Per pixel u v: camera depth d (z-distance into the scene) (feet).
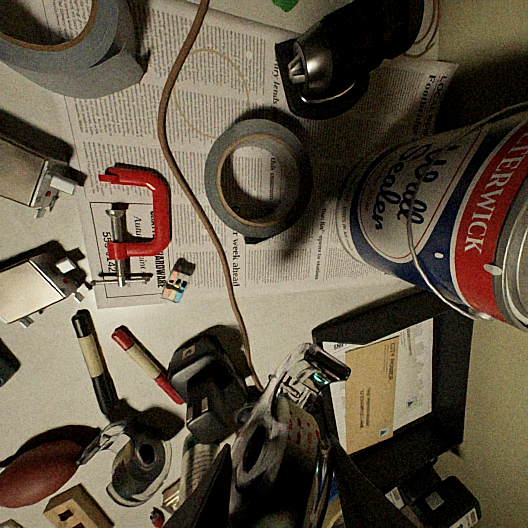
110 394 0.942
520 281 0.507
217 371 0.924
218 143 0.691
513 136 0.509
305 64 0.663
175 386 0.888
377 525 0.232
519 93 0.853
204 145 0.811
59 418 0.935
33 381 0.869
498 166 0.499
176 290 0.855
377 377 1.365
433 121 1.043
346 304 1.196
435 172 0.623
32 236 0.747
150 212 0.820
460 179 0.558
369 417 1.451
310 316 1.151
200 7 0.697
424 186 0.638
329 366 0.424
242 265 0.975
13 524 0.995
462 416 1.441
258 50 0.780
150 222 0.829
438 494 1.448
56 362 0.873
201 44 0.734
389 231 0.750
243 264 0.975
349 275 1.149
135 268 0.858
